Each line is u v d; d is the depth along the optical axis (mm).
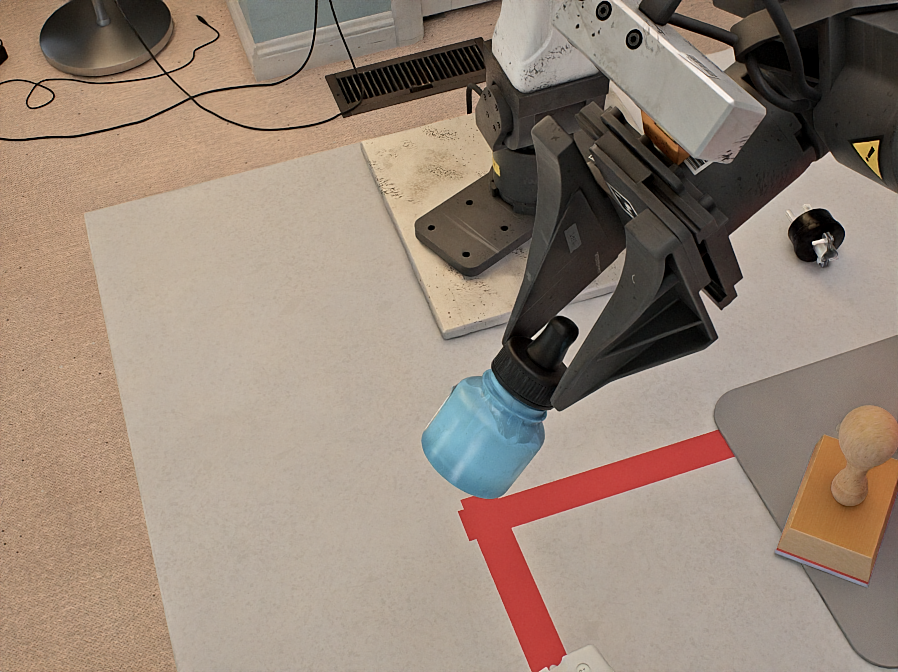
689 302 535
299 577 792
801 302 923
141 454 859
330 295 948
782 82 513
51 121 2457
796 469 824
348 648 759
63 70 2543
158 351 919
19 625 1742
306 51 2494
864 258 949
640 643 753
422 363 901
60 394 2008
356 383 892
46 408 1991
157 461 855
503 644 756
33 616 1750
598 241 576
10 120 2465
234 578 794
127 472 1904
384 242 982
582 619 765
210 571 798
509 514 816
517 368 567
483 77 2479
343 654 757
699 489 822
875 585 767
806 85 482
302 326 929
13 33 2656
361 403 880
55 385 2021
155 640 1719
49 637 1728
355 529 813
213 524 820
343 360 906
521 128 866
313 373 899
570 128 887
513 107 858
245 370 904
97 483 1893
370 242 982
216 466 850
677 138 444
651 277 496
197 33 2624
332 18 2473
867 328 904
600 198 555
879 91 463
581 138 1020
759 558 787
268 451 857
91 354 2060
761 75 494
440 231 958
